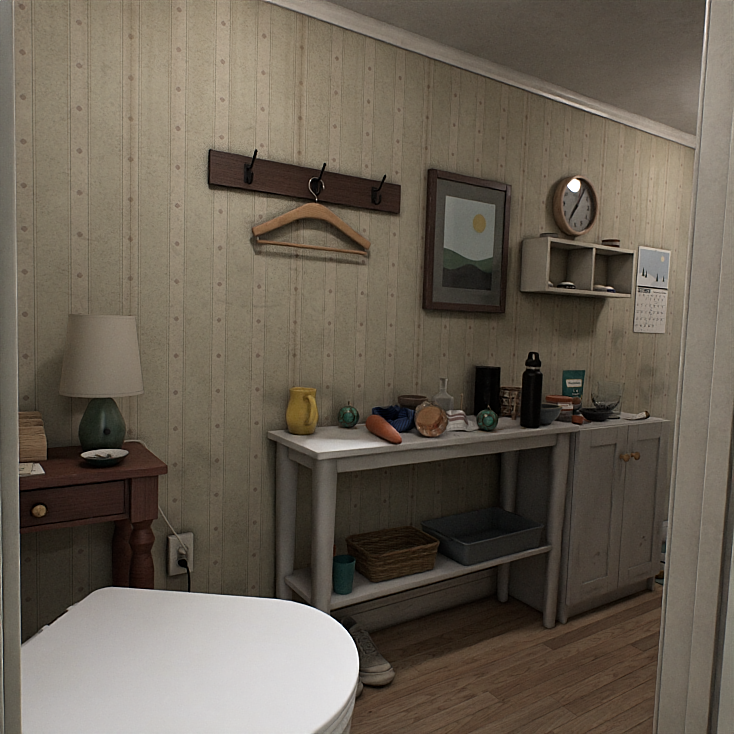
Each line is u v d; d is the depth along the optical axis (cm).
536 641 224.1
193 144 177.1
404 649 215.6
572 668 207.2
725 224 87.5
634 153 291.9
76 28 158.2
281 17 188.7
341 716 90.9
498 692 192.2
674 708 96.0
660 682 98.5
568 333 276.2
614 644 223.9
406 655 211.8
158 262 174.5
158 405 177.8
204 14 175.8
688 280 93.7
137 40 166.5
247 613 117.9
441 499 242.0
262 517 199.3
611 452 243.8
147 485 146.4
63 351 162.8
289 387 200.8
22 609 162.6
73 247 162.1
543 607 235.9
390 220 217.4
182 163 175.9
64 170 159.4
